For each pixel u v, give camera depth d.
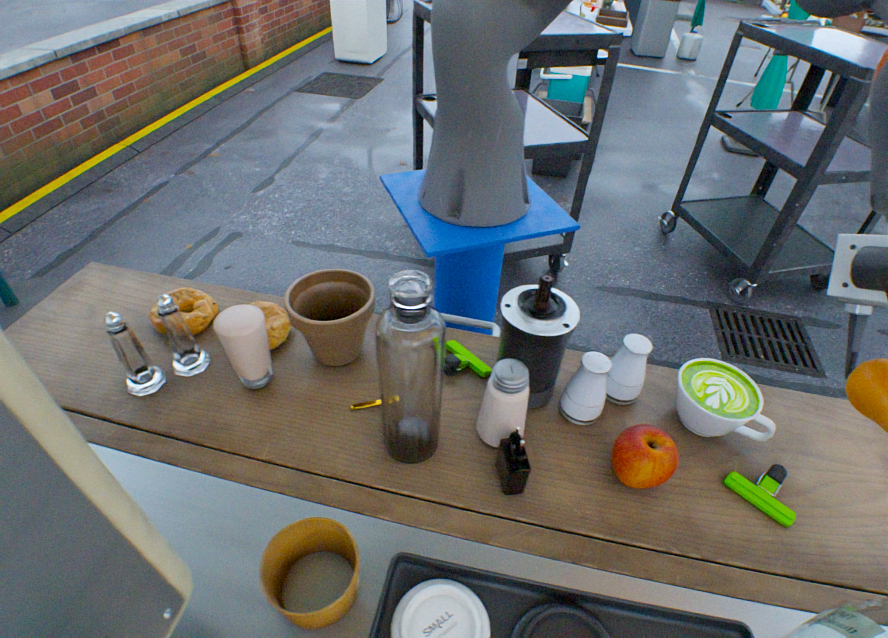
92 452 0.275
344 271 0.659
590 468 0.562
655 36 5.488
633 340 0.593
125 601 0.303
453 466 0.557
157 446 0.559
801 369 1.979
